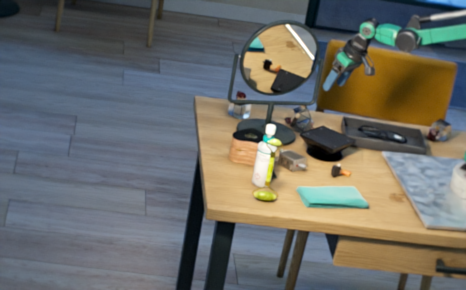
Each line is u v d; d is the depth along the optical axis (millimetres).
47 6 6089
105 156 4542
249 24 6369
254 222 2589
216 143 2893
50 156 4459
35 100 4927
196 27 6169
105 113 4926
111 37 5808
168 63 5602
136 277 3757
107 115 4910
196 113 3052
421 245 2652
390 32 2821
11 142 4513
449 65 3565
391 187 2829
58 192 4201
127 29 5958
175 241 4019
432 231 2646
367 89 3607
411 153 3023
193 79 5463
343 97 3621
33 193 4161
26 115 4770
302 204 2662
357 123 3130
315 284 3909
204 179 2697
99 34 5819
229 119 3047
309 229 2606
